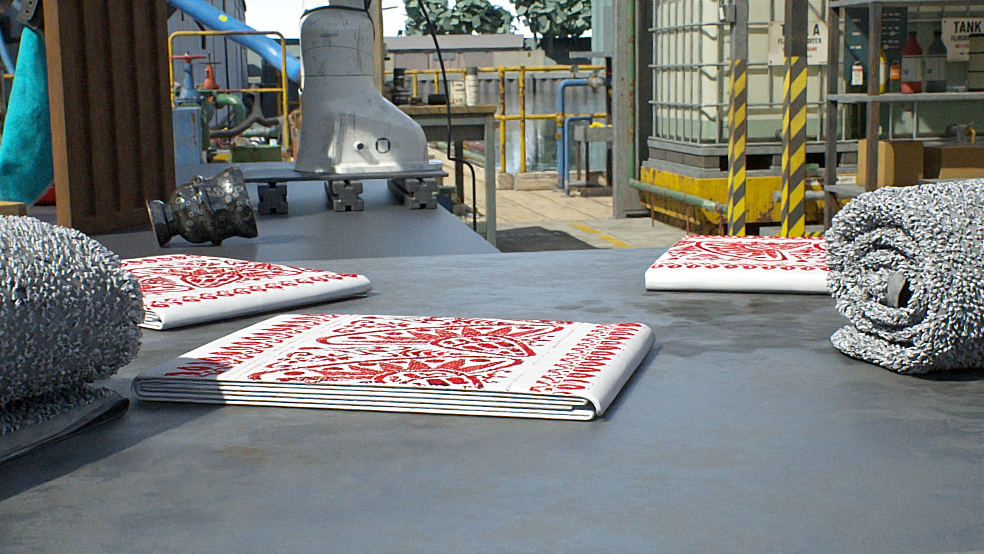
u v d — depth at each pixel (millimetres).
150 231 1749
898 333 722
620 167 9738
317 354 723
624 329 778
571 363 692
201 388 679
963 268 682
